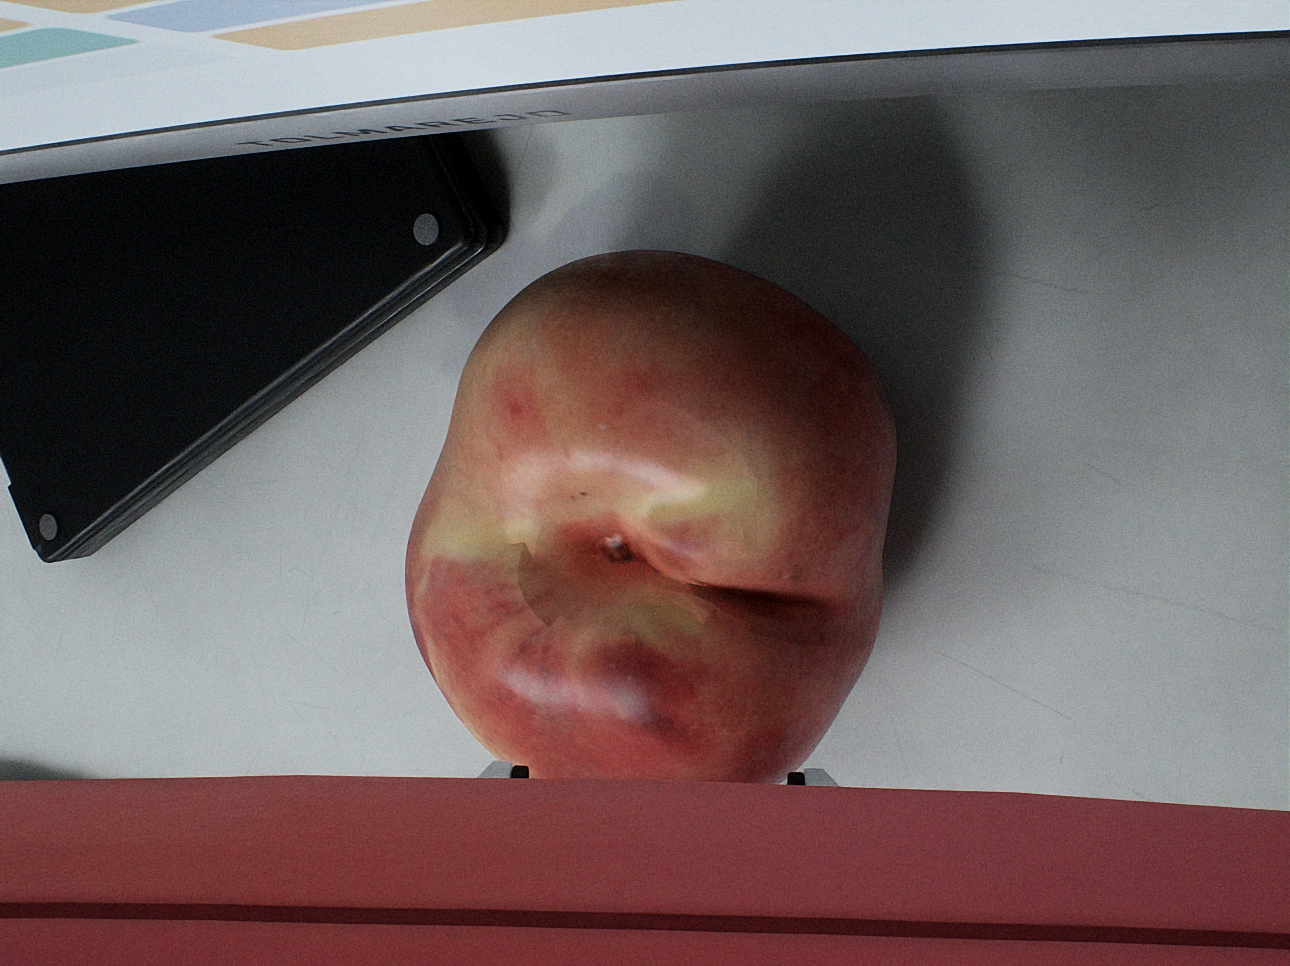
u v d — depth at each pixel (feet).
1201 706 0.991
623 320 0.882
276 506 1.293
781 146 1.079
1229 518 0.973
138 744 1.388
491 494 0.908
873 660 1.085
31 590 1.430
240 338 1.225
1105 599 1.012
